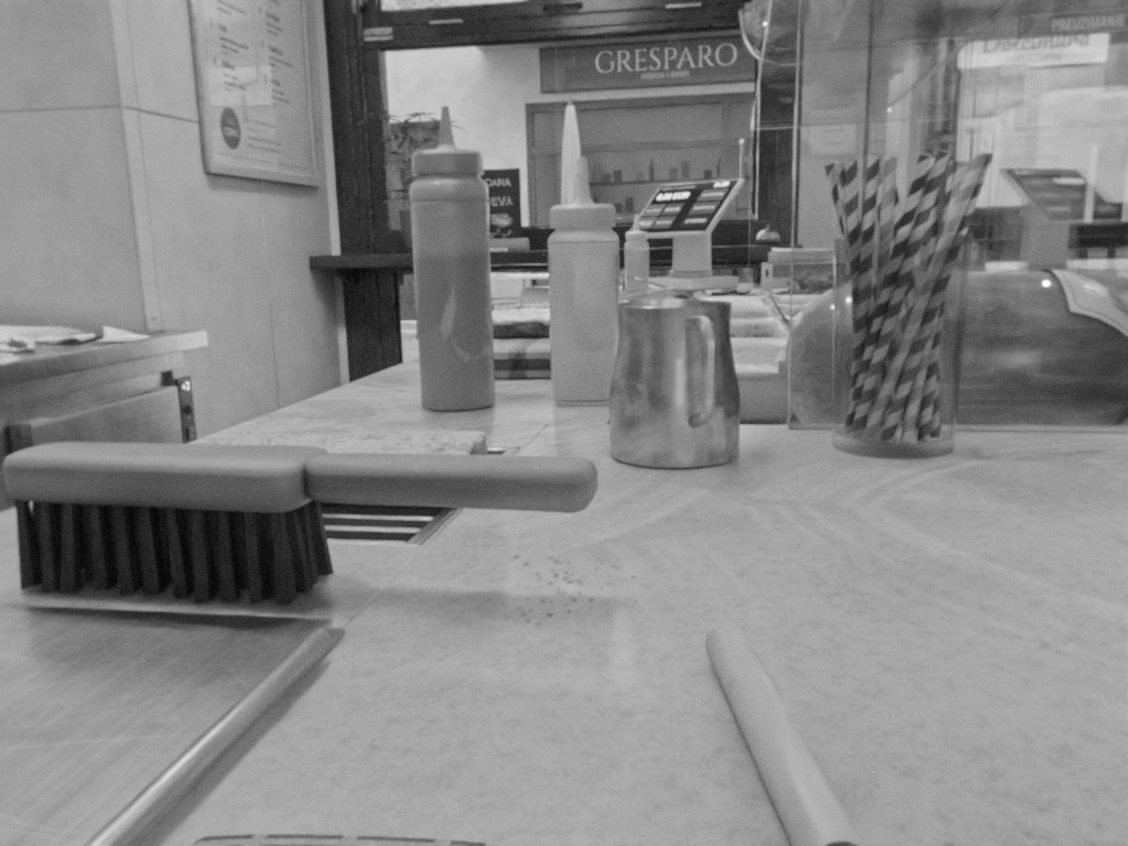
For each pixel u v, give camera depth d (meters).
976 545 0.475
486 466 0.394
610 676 0.341
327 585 0.440
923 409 0.665
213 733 0.284
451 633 0.382
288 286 3.214
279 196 3.146
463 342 0.877
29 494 0.432
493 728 0.306
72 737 0.293
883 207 0.629
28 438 1.868
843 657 0.352
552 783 0.274
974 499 0.556
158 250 2.493
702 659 0.353
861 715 0.309
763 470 0.638
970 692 0.323
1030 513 0.526
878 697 0.321
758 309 1.937
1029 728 0.300
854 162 0.629
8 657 0.353
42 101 2.377
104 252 2.427
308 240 3.361
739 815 0.257
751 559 0.461
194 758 0.272
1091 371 0.781
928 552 0.466
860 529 0.505
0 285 2.498
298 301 3.288
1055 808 0.258
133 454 0.433
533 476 0.386
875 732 0.299
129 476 0.417
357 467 0.404
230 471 0.405
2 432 1.847
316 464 0.410
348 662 0.358
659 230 2.958
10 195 2.443
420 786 0.275
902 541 0.483
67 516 0.432
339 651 0.368
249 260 2.956
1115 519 0.512
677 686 0.332
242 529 0.427
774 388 1.012
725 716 0.310
